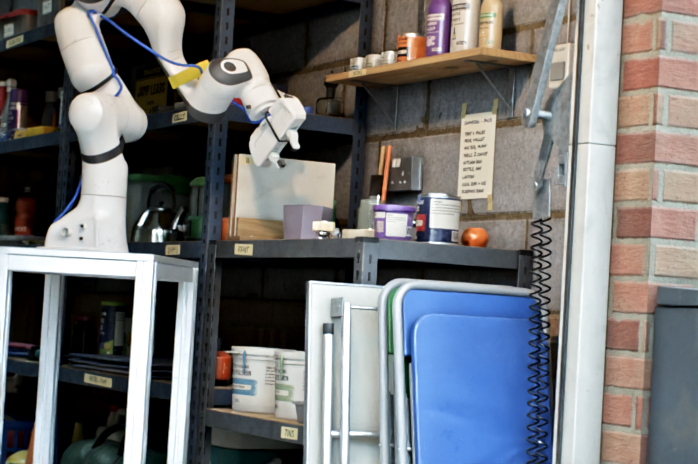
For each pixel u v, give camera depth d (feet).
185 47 19.394
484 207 14.112
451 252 13.115
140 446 13.337
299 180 15.088
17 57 21.564
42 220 21.952
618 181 11.768
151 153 20.006
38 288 21.917
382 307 12.474
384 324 12.456
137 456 13.337
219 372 15.508
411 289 12.393
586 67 11.783
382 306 12.475
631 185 11.646
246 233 14.787
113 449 17.156
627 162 11.700
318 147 16.616
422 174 14.947
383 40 15.703
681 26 11.579
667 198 11.507
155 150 18.727
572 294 11.736
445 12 14.238
